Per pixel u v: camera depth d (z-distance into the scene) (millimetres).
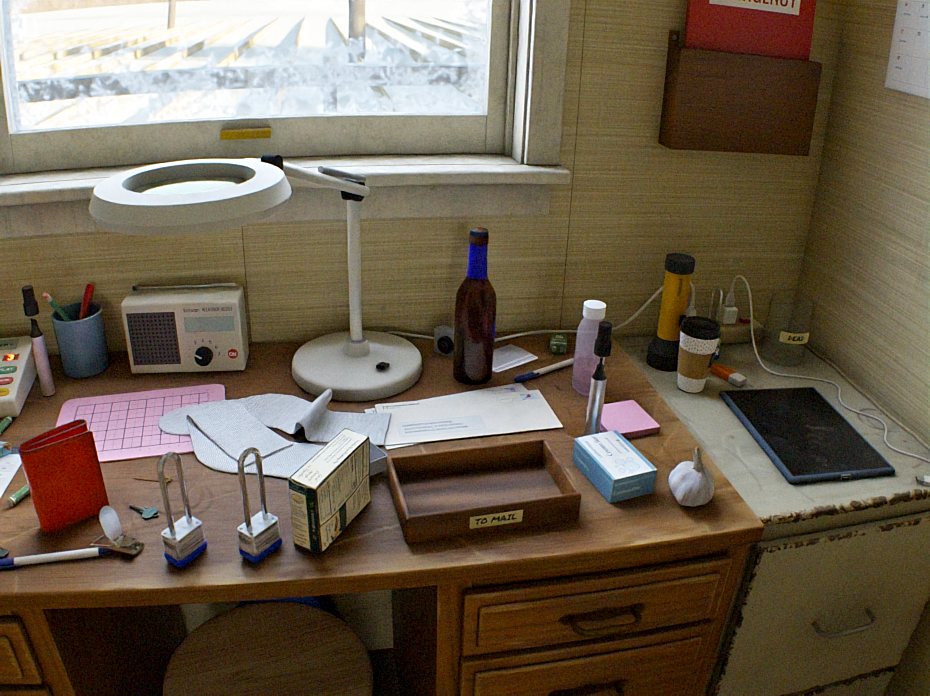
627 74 1176
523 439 1011
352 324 1129
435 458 914
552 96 1156
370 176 1120
